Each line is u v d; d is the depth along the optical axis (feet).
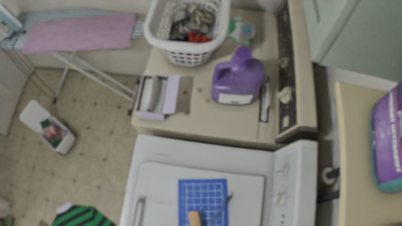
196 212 2.630
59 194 5.576
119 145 6.211
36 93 6.823
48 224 5.200
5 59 5.744
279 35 3.777
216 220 2.697
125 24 4.156
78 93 6.830
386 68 1.376
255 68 2.774
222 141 3.373
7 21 3.823
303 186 2.413
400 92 1.043
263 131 3.252
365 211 1.120
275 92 3.499
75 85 6.945
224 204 2.747
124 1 4.442
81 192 5.645
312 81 2.945
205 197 2.811
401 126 0.985
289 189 2.558
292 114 2.919
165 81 3.383
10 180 5.605
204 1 3.889
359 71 1.483
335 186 2.713
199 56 3.257
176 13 3.720
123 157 6.082
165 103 3.161
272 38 3.924
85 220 5.323
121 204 5.580
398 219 1.079
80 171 5.876
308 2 1.613
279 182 2.811
